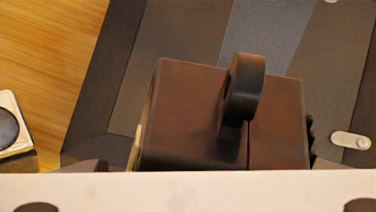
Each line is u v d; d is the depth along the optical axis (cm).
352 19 45.7
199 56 44.5
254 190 14.5
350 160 43.8
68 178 15.0
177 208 14.0
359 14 45.8
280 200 14.2
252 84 17.4
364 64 45.2
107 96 43.6
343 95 44.6
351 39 45.4
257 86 17.4
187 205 14.1
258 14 41.1
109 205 14.2
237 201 14.2
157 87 18.9
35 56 47.6
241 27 41.3
